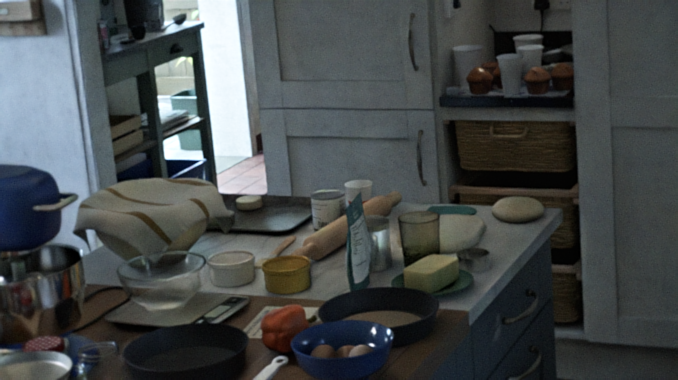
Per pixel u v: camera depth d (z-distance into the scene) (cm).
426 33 417.1
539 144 416.1
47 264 234.8
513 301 274.0
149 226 267.9
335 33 430.0
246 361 227.0
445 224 283.4
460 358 245.8
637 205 406.2
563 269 422.8
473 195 429.0
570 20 458.0
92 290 268.6
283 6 434.6
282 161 449.2
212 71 749.8
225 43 741.8
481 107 418.7
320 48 433.5
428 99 422.7
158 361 229.2
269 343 225.9
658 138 398.2
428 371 223.3
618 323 417.9
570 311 427.8
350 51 429.6
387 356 212.8
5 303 215.5
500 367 267.6
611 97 399.7
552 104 407.4
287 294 256.9
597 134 404.4
